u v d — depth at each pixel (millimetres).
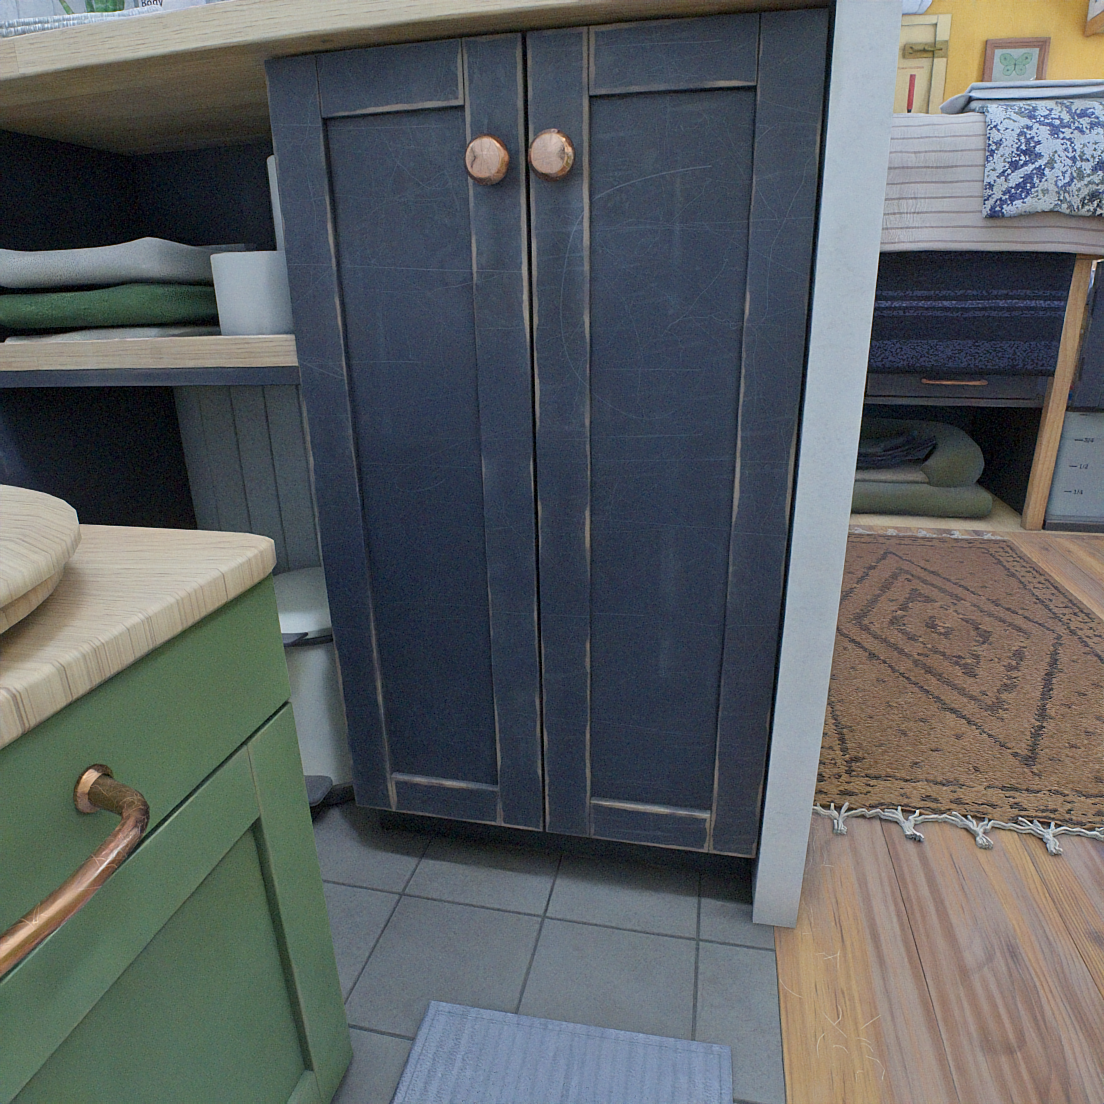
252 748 427
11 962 226
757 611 617
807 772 648
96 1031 326
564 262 557
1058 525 1848
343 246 596
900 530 1882
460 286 587
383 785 768
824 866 785
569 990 649
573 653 667
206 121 747
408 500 660
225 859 418
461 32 518
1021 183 1555
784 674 622
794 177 505
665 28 491
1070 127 1515
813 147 497
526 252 560
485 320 584
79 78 581
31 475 793
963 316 1699
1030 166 1538
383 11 497
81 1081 317
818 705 625
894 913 720
